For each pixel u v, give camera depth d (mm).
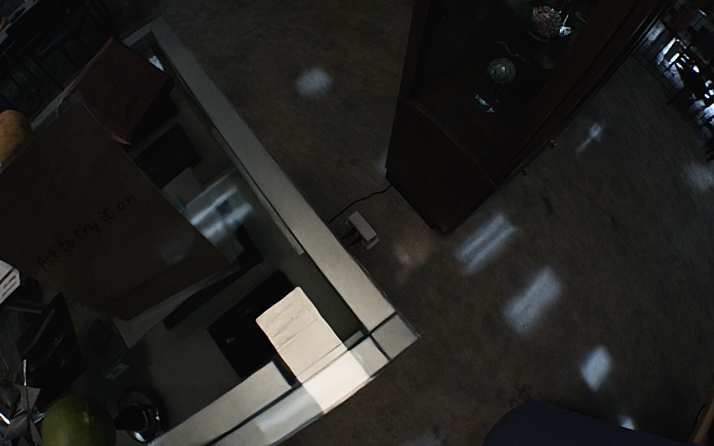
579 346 1040
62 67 1717
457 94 767
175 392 582
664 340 1003
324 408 186
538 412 856
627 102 1443
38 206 88
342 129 1342
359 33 1548
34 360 377
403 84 728
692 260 1114
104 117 200
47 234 100
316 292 645
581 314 1079
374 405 1019
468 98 764
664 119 1423
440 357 1062
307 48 1516
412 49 603
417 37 562
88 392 570
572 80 342
